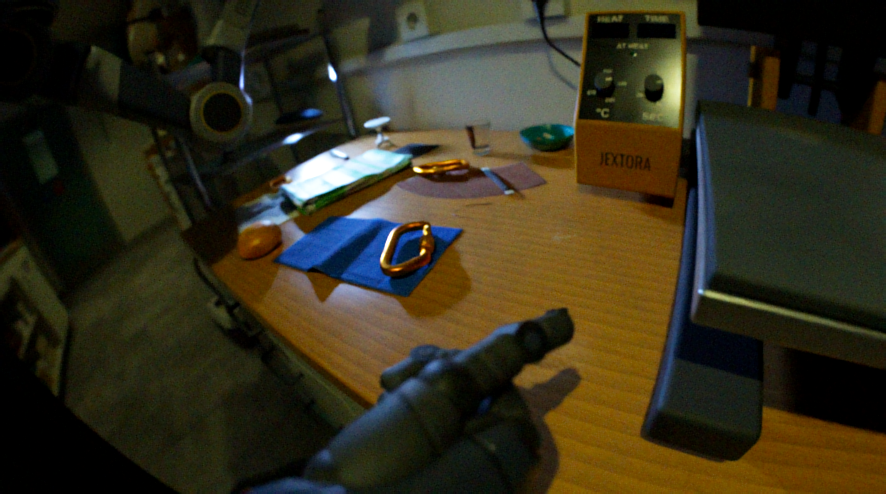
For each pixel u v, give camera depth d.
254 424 1.050
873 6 0.136
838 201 0.120
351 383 0.242
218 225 0.588
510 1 0.590
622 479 0.150
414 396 0.093
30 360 1.043
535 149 0.611
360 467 0.074
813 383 0.148
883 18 0.135
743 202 0.138
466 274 0.334
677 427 0.132
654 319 0.241
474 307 0.293
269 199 0.646
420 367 0.138
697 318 0.116
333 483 0.072
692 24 0.411
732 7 0.256
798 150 0.183
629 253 0.316
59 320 1.522
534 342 0.119
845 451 0.101
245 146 1.014
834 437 0.112
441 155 0.671
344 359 0.263
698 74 0.468
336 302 0.329
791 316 0.089
